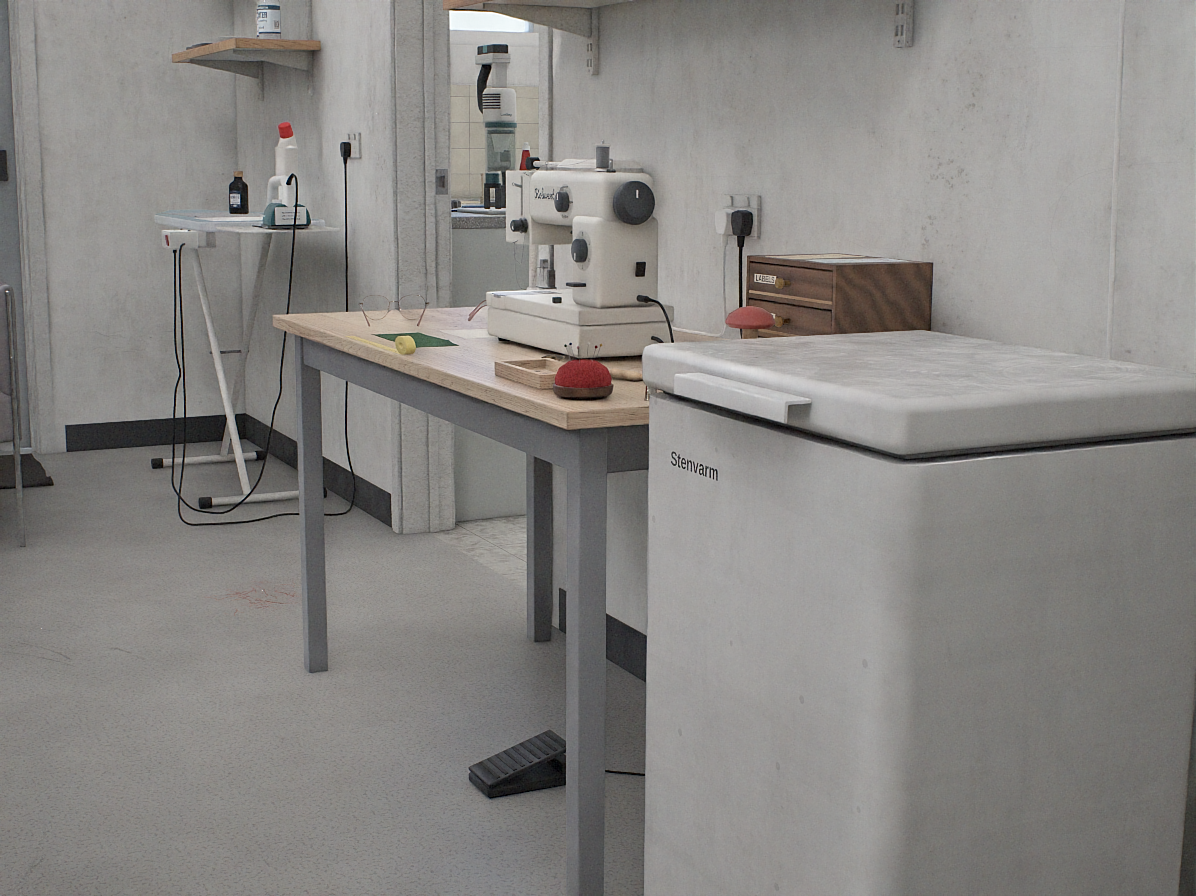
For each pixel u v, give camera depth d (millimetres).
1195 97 1966
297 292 5484
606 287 2593
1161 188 2027
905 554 1642
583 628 2213
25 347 5940
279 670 3456
